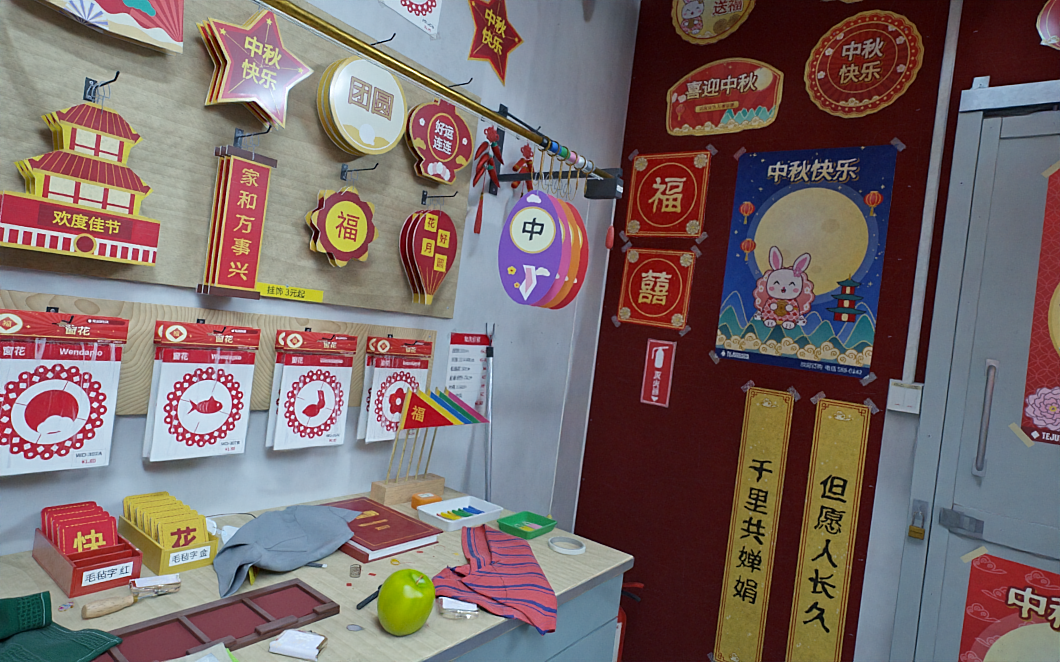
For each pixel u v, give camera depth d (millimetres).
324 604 1018
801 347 2116
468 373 1995
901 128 1982
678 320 2396
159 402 1179
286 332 1380
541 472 2389
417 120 1643
